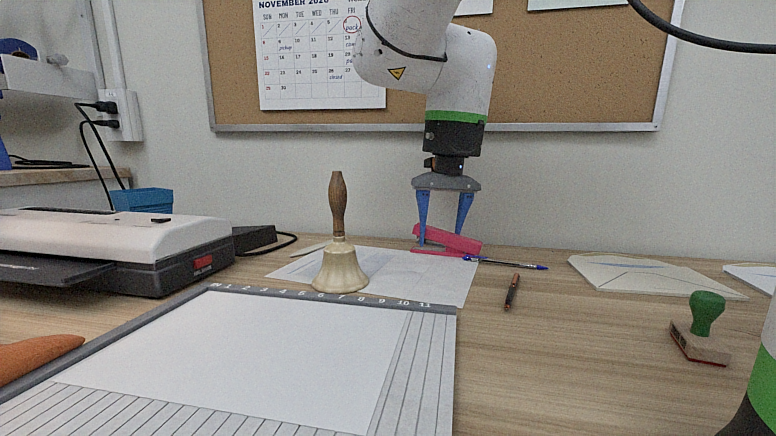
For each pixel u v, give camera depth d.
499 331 0.369
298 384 0.266
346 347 0.317
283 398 0.251
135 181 0.885
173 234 0.441
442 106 0.536
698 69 0.583
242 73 0.744
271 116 0.753
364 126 0.710
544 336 0.360
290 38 0.699
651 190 0.639
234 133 0.794
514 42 0.621
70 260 0.452
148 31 0.781
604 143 0.638
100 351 0.308
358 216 0.776
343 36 0.676
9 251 0.488
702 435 0.236
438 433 0.223
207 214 0.861
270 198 0.813
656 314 0.411
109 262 0.446
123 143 0.866
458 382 0.287
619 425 0.244
